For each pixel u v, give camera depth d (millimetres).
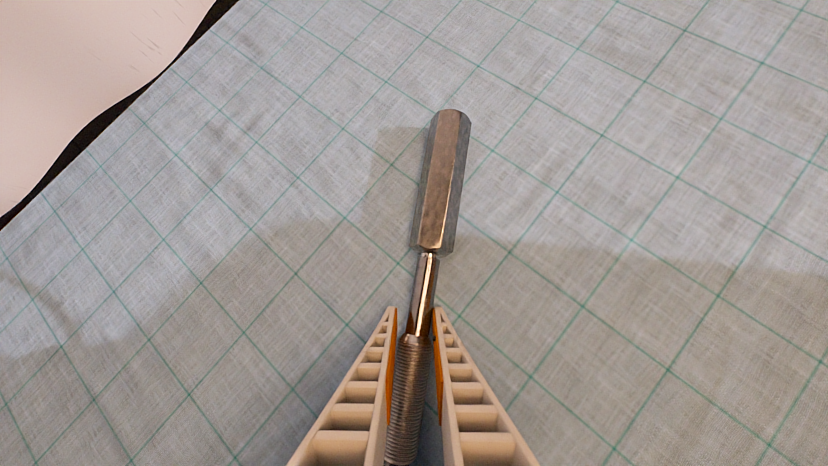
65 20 193
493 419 94
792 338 142
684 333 149
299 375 170
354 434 85
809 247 150
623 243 163
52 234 220
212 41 247
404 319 169
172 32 240
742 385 140
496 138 189
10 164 218
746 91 175
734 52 182
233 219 202
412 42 218
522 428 148
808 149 162
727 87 177
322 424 89
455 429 87
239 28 247
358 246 184
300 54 230
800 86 171
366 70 218
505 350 158
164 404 176
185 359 182
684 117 176
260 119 220
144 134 232
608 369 149
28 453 181
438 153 167
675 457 137
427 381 150
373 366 113
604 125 182
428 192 162
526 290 164
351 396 104
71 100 227
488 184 182
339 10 236
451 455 83
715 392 141
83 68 216
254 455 162
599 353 152
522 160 183
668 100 180
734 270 152
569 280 162
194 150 221
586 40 198
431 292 156
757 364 141
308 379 168
